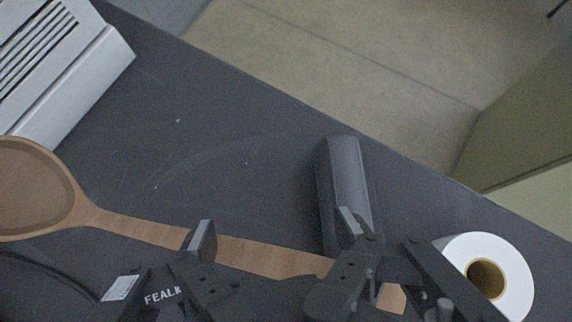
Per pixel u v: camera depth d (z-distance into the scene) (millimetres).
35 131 426
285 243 403
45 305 394
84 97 468
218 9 1647
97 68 463
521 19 1513
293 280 118
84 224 238
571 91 731
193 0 1551
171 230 213
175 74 501
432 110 1378
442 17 1544
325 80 1462
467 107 1372
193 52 513
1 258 404
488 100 1378
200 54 511
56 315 389
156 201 432
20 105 395
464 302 96
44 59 394
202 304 99
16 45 359
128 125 475
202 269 118
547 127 749
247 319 88
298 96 1442
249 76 491
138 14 1310
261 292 111
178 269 128
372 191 356
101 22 436
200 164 446
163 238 213
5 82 366
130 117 479
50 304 394
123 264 406
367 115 1388
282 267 162
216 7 1653
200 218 420
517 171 774
